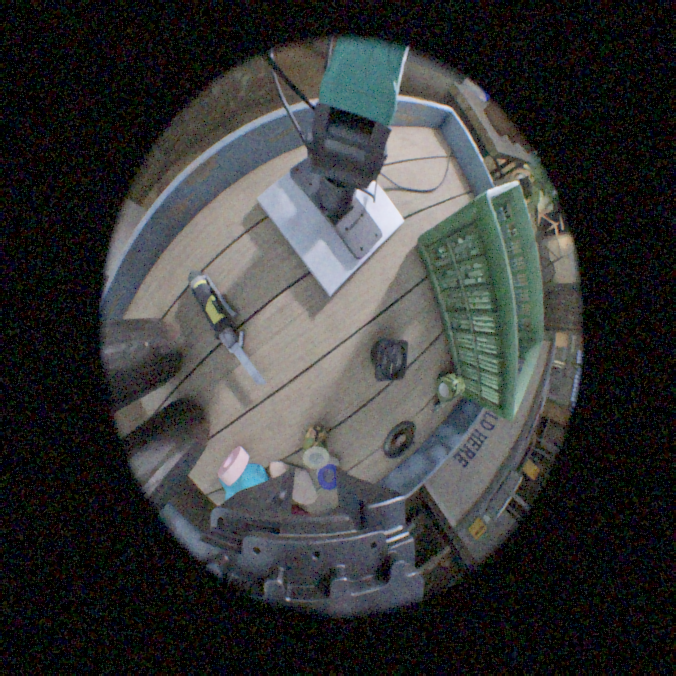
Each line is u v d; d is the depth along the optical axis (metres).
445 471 0.767
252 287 0.219
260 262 0.218
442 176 0.280
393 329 0.275
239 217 0.201
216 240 0.196
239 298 0.215
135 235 0.094
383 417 0.287
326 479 0.256
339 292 0.249
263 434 0.239
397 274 0.268
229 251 0.204
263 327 0.227
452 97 0.196
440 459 0.258
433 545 1.008
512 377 0.154
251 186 0.199
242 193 0.197
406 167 0.257
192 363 0.201
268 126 0.138
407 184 0.260
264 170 0.201
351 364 0.263
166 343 0.155
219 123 0.605
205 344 0.206
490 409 0.221
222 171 0.154
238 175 0.183
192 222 0.179
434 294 0.289
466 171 0.286
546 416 0.984
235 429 0.227
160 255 0.164
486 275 0.157
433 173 0.273
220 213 0.192
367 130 0.081
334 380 0.259
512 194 0.158
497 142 0.191
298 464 0.258
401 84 0.853
